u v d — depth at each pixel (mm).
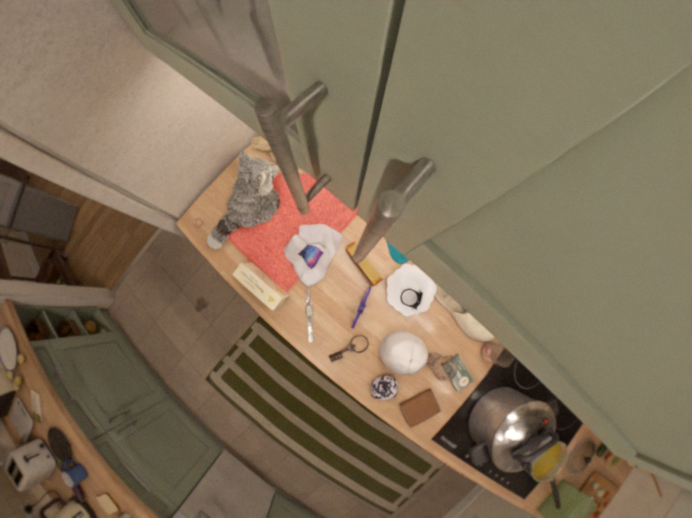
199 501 902
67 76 291
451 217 156
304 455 1492
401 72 93
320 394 1578
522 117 70
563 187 84
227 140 814
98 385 1043
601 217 77
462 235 179
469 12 54
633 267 75
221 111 698
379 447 1502
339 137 179
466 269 218
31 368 730
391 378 737
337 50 106
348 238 842
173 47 273
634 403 128
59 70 272
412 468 1464
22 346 747
